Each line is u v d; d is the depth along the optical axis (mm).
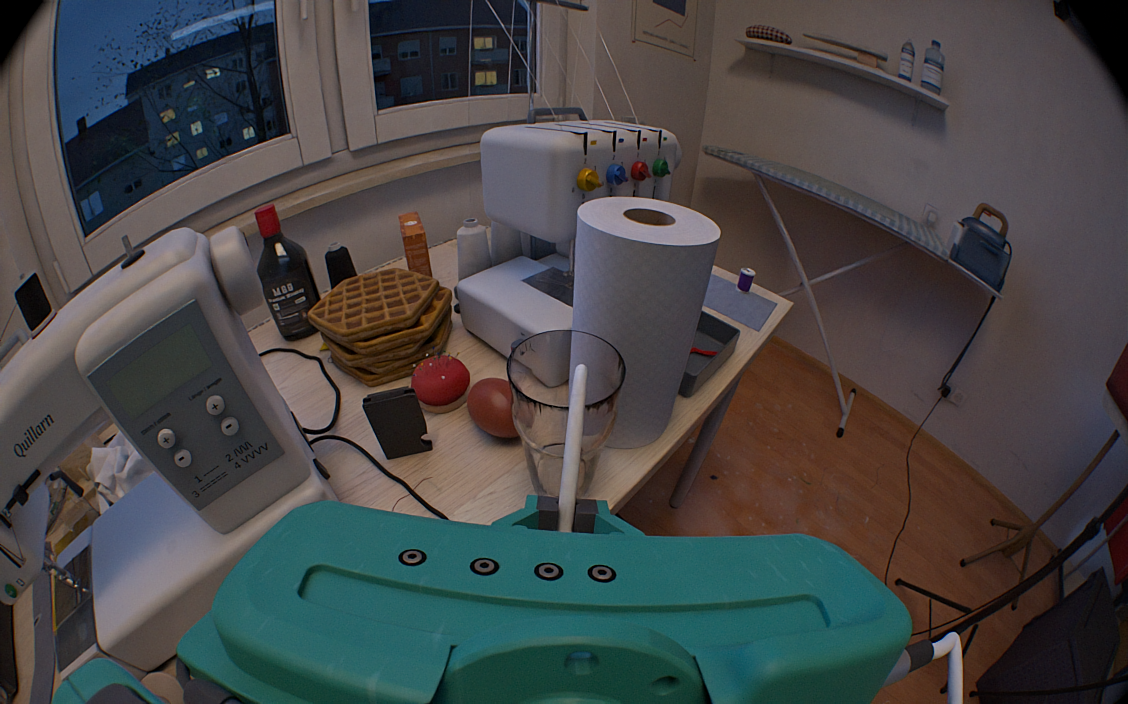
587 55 943
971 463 1176
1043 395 753
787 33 971
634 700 63
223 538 230
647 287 283
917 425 1385
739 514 1164
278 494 259
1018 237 662
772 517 1148
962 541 957
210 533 230
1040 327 698
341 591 82
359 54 597
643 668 61
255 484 238
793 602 88
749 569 102
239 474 223
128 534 207
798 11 866
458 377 442
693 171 1684
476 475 391
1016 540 700
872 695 57
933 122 750
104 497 260
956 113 644
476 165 913
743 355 545
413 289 508
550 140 340
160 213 467
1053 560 278
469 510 362
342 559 92
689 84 1296
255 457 229
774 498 1201
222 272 192
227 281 196
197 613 210
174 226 518
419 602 85
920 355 1263
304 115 604
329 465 391
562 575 99
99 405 132
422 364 426
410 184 815
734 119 1404
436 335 505
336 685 55
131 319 126
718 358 489
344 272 592
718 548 115
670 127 1376
